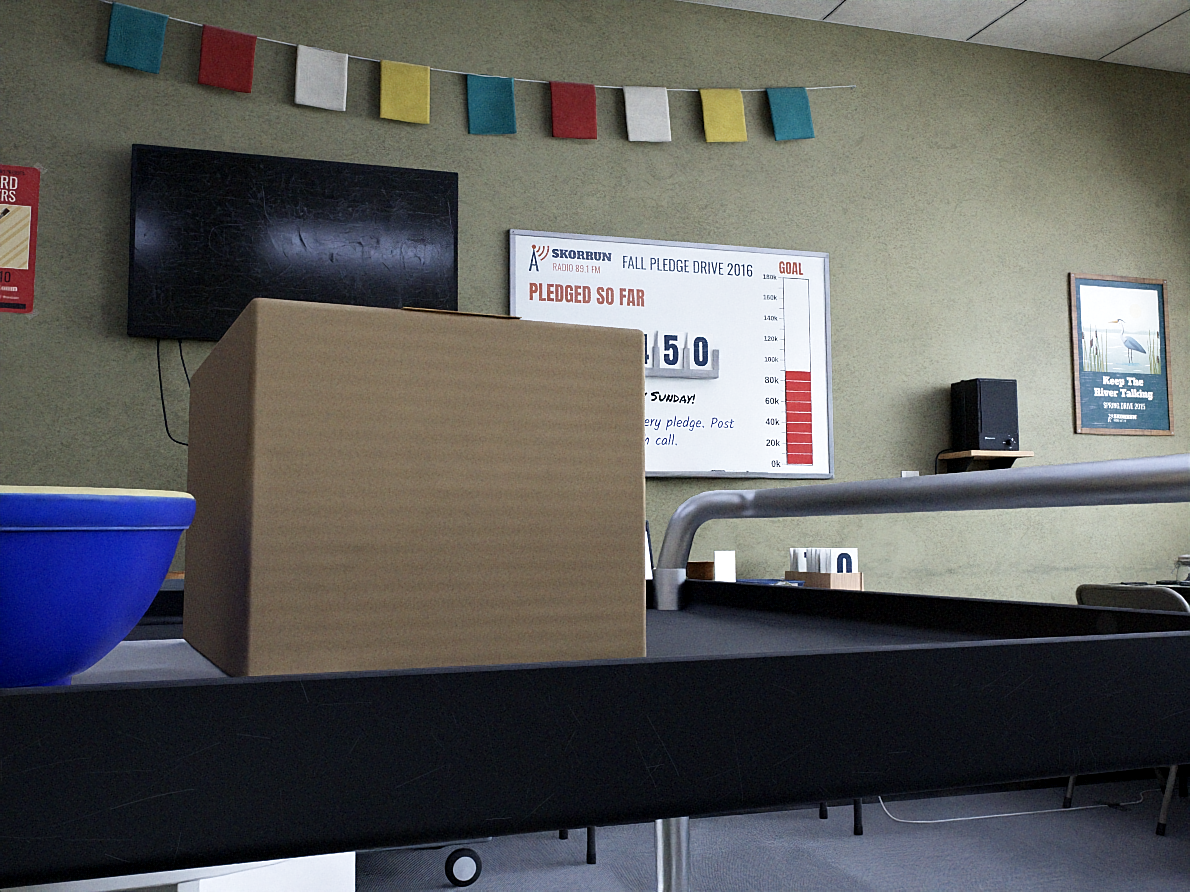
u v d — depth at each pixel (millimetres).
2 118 3385
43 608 328
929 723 329
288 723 265
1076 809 3929
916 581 4181
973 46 4446
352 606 426
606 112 3963
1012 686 340
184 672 465
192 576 570
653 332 3895
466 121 3810
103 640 358
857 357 4182
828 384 4116
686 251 3996
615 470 475
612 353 478
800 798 313
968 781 334
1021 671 342
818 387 4108
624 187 3961
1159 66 4672
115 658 523
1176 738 362
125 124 3487
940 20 4241
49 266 3391
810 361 4107
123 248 3456
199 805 256
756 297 4063
